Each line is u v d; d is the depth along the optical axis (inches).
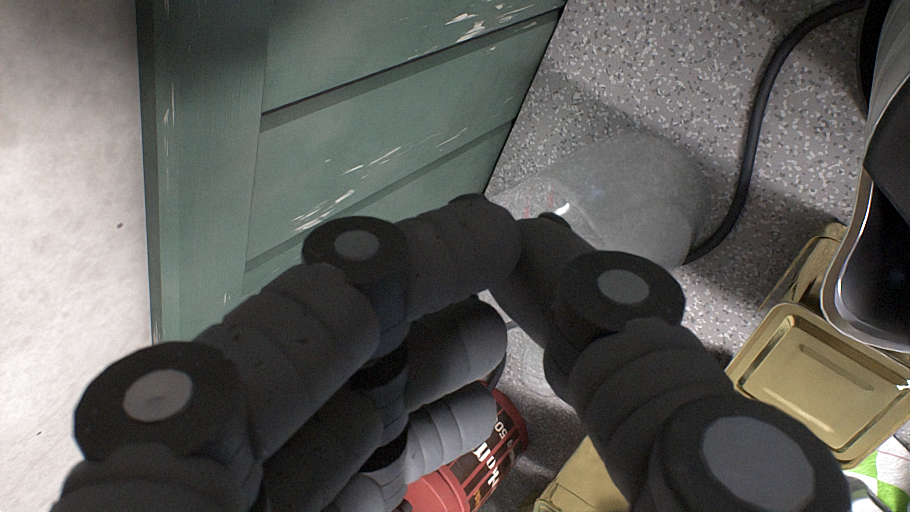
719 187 17.14
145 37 7.90
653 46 16.61
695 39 15.91
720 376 3.67
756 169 16.36
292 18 9.92
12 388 10.22
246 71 9.05
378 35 11.92
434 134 16.45
